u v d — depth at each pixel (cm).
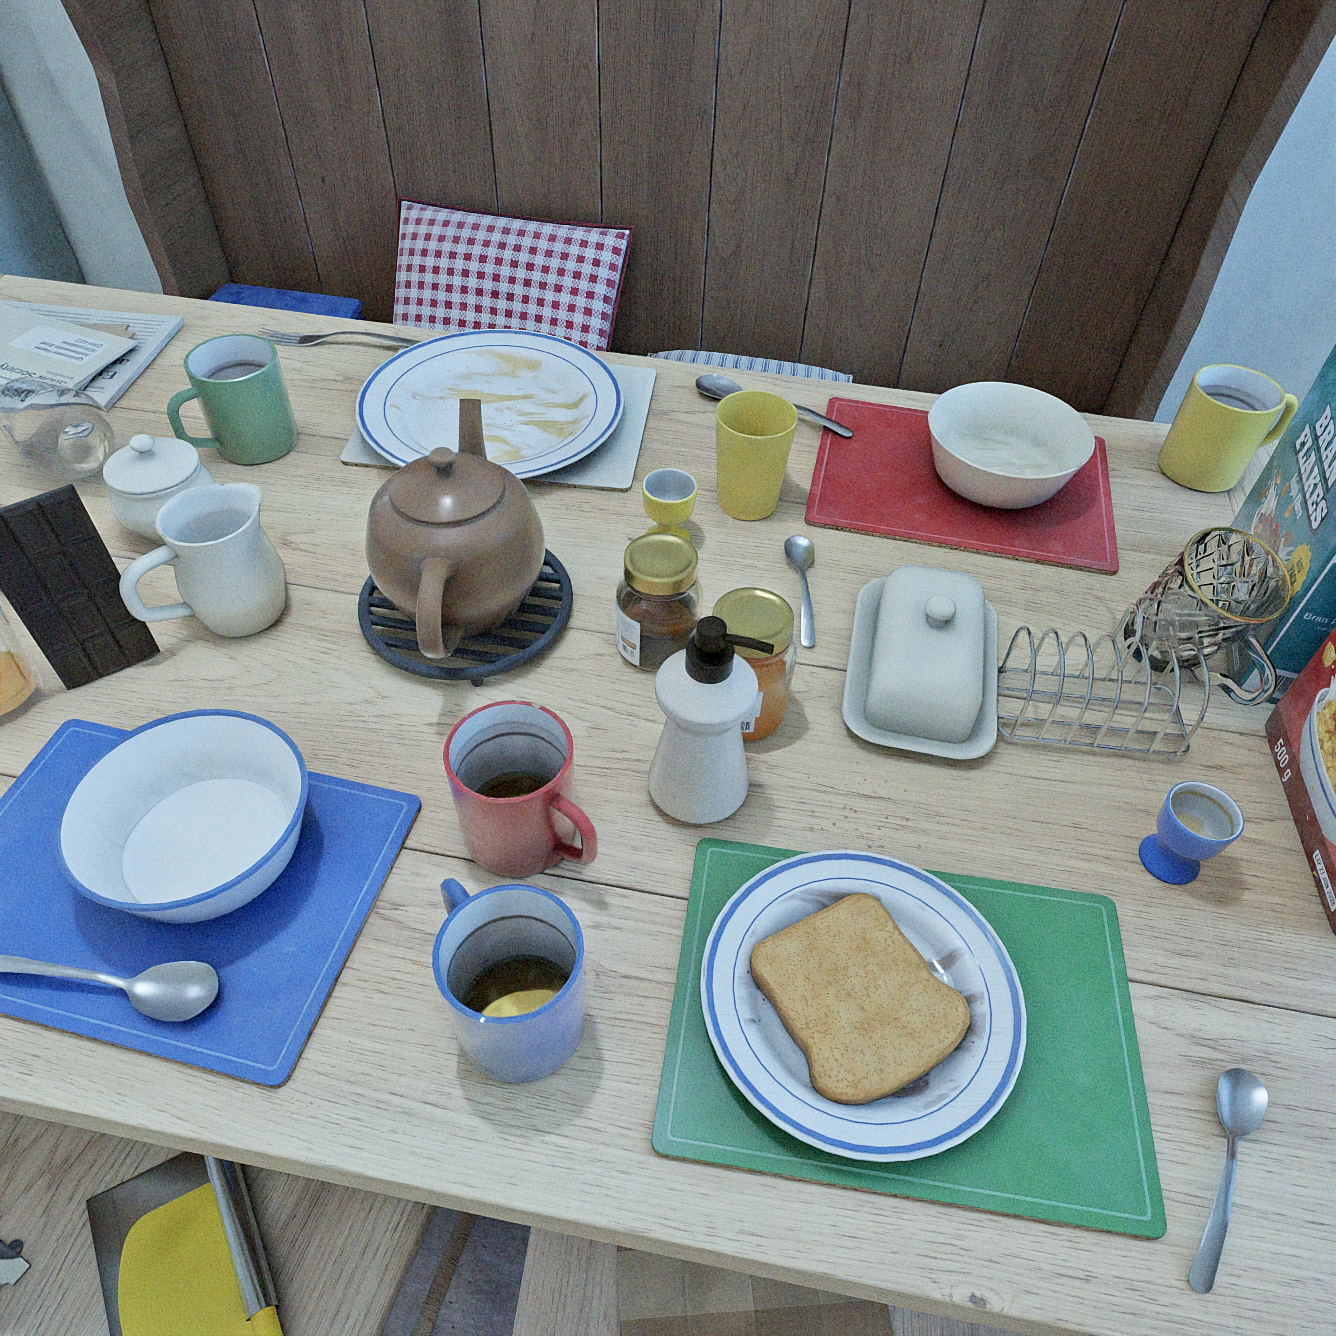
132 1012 62.2
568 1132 58.9
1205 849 66.9
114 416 103.8
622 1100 60.2
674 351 159.4
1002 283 151.4
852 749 78.1
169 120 153.2
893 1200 57.0
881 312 158.2
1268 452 105.8
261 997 63.0
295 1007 62.7
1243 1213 57.1
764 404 93.3
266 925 66.3
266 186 161.7
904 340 160.9
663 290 162.3
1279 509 81.8
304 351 113.0
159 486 85.7
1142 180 137.6
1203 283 132.1
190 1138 58.2
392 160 154.8
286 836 63.4
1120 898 70.2
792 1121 57.0
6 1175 84.4
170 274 160.0
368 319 176.4
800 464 102.0
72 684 79.1
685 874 70.4
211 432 97.5
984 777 76.8
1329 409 77.0
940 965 65.2
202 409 95.5
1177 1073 62.2
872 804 74.8
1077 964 66.2
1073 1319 53.4
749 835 72.7
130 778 69.1
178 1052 60.7
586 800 74.3
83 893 60.5
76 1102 59.2
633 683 81.9
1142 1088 61.0
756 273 157.3
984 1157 58.1
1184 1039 63.7
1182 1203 57.3
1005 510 97.1
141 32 144.4
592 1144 58.5
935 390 166.4
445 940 57.0
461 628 78.7
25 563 70.7
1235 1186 58.0
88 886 61.6
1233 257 148.7
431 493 74.1
